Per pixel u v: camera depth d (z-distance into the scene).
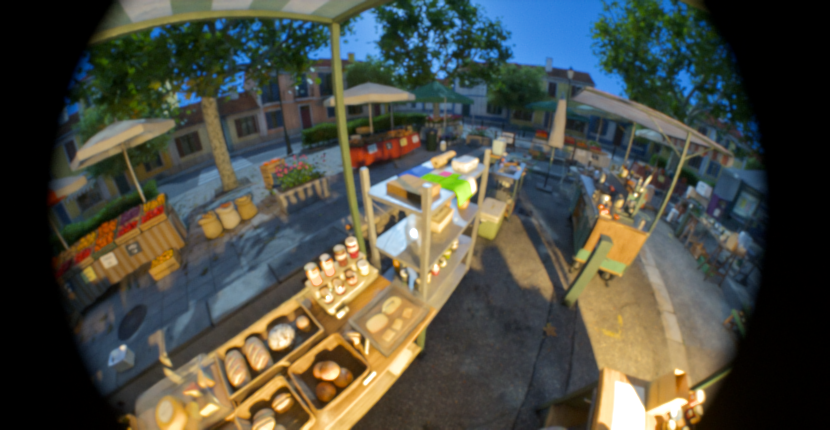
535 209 3.550
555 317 1.595
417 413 1.019
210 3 0.269
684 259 1.647
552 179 5.043
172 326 0.883
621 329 1.228
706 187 1.507
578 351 1.214
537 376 1.134
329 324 0.962
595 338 1.263
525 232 2.923
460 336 1.589
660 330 0.986
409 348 1.302
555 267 2.205
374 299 1.070
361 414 0.860
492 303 1.876
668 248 2.005
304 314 0.993
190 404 0.326
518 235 2.867
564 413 0.674
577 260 1.971
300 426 0.474
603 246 1.249
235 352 0.661
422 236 0.994
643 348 0.941
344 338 0.856
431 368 1.343
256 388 0.563
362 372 0.736
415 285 1.358
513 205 3.499
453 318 1.766
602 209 1.698
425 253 1.035
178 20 0.236
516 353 1.362
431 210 0.929
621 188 1.891
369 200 1.181
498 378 1.197
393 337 0.891
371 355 0.821
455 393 1.139
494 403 1.022
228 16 0.373
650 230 1.233
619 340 1.139
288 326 0.862
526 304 1.803
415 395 1.147
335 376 0.659
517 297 1.900
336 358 0.787
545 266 2.246
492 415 0.941
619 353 1.029
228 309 1.202
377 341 0.875
